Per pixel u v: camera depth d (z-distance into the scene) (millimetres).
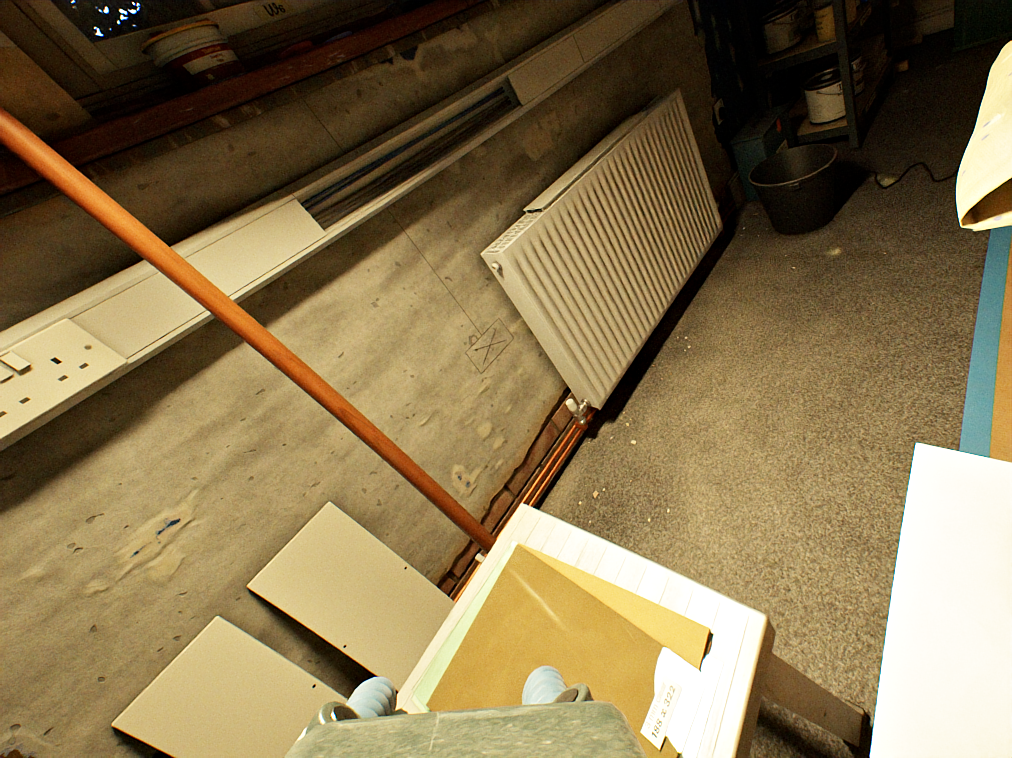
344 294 983
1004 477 319
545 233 1237
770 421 1294
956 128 2074
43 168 580
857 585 944
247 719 860
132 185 764
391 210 1048
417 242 1094
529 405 1362
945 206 1706
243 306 863
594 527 1262
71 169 595
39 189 691
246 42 987
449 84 1146
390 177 1032
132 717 787
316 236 897
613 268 1453
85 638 754
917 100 2421
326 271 957
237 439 866
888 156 2120
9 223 684
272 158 889
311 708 911
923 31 3039
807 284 1670
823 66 2421
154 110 746
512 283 1199
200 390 827
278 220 854
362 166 996
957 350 1248
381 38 984
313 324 943
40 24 804
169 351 798
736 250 2025
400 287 1067
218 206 836
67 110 718
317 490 963
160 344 752
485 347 1242
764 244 1974
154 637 807
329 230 917
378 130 1025
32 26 798
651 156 1583
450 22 1128
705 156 2075
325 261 955
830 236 1835
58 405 685
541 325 1267
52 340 673
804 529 1054
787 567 1011
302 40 1053
